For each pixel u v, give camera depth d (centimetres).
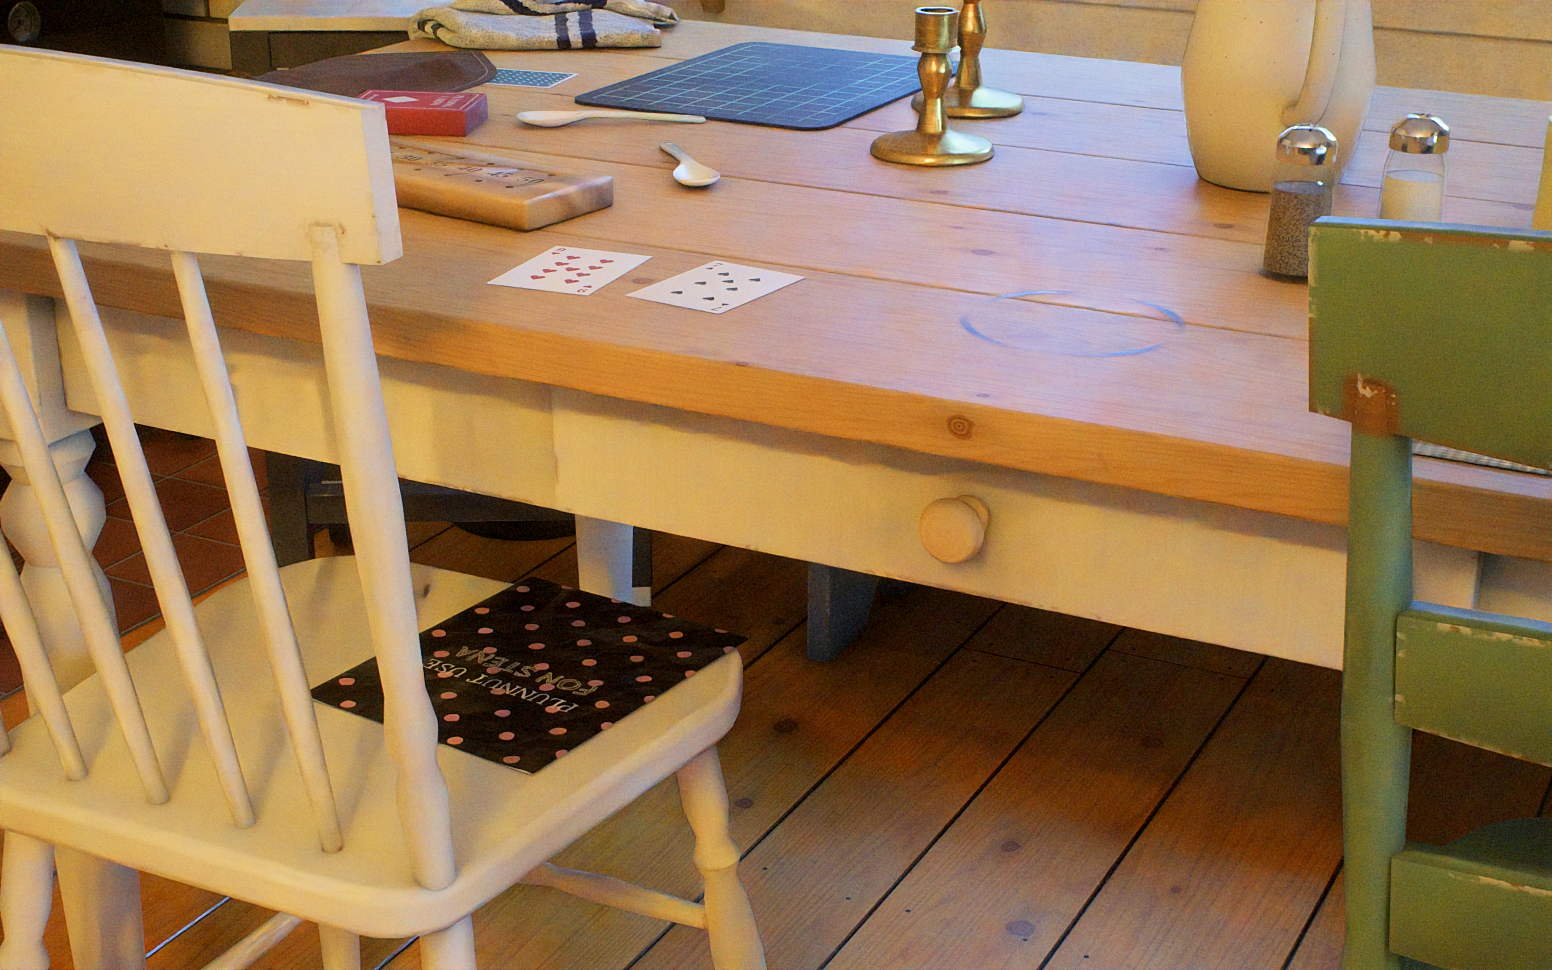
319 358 135.4
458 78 179.0
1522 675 84.3
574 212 138.9
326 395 136.2
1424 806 224.9
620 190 146.2
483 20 195.2
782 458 120.4
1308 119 140.7
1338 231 80.3
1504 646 84.1
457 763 137.6
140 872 211.0
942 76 153.9
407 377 132.8
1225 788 228.0
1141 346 115.5
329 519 246.6
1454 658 85.8
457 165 143.6
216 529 289.0
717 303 122.0
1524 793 227.5
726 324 118.6
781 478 120.8
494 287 124.7
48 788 134.2
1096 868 213.1
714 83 178.5
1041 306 122.2
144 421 144.0
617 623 156.7
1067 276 127.8
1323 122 143.5
